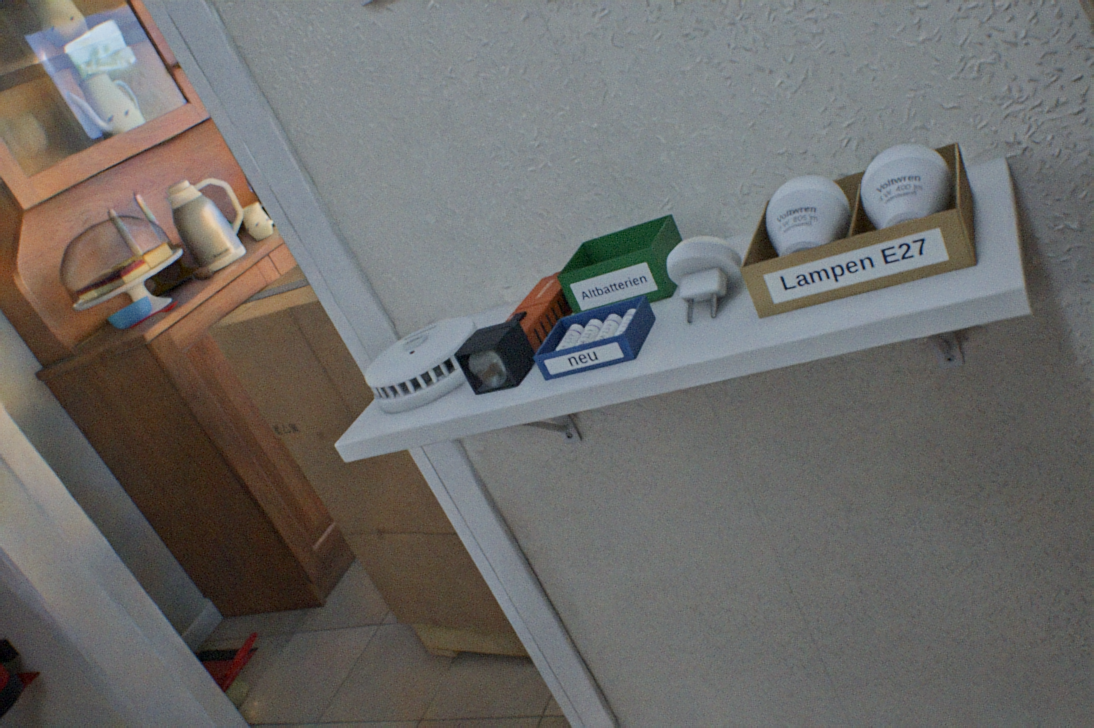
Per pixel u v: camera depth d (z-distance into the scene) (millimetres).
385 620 2366
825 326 594
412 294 968
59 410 2485
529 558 1115
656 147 796
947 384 818
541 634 1162
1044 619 911
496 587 1145
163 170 2923
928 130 715
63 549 1590
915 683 1011
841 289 614
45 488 1573
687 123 776
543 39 780
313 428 1840
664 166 802
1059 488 833
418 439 762
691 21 733
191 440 2380
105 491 2549
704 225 818
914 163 616
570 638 1166
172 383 2296
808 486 924
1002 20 661
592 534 1059
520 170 851
